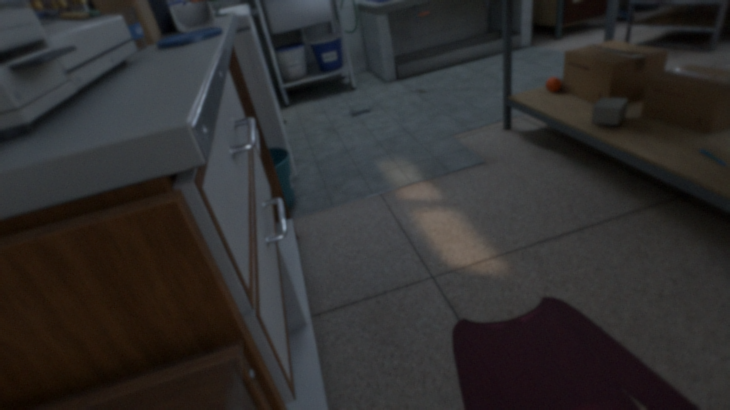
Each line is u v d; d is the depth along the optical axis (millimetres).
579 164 1840
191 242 293
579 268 1308
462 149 2173
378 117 2831
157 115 318
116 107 372
